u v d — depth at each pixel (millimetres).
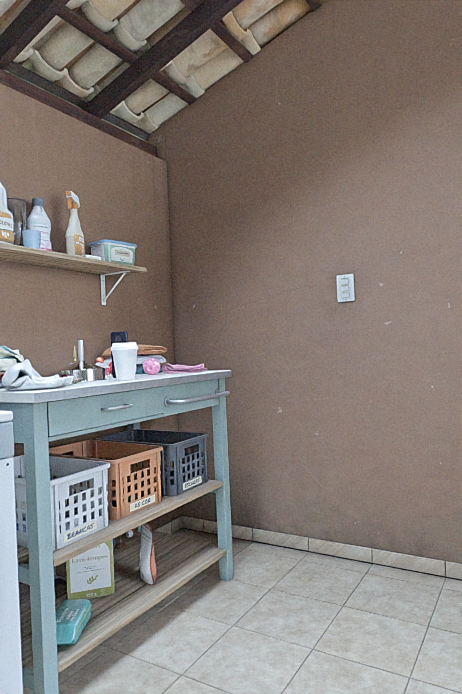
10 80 2004
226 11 2033
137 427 2362
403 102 2091
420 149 2058
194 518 2683
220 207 2572
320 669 1490
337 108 2239
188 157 2672
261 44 2438
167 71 2427
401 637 1633
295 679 1450
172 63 2400
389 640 1620
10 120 1926
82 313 2193
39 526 1310
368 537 2197
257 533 2479
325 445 2295
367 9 2163
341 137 2232
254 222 2469
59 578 1879
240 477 2535
